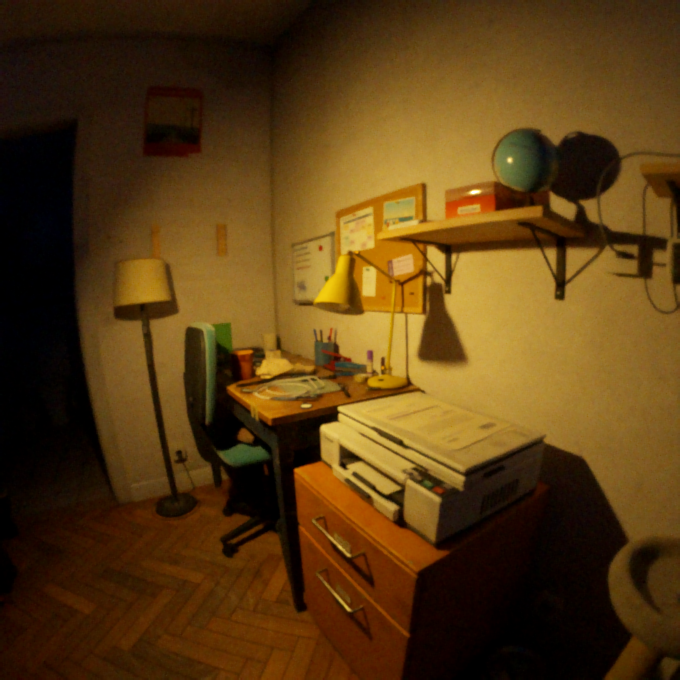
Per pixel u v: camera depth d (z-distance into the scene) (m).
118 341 1.589
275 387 1.155
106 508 1.725
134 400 1.703
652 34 0.300
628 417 0.620
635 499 0.622
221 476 2.063
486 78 0.666
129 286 1.321
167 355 1.744
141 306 1.457
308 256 1.572
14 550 1.288
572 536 0.766
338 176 1.279
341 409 0.909
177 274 1.662
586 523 0.731
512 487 0.683
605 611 0.689
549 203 0.662
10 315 2.798
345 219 1.281
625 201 0.521
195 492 1.931
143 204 1.468
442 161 0.870
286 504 0.997
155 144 1.394
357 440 0.812
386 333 1.242
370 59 0.960
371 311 1.288
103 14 0.865
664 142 0.407
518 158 0.543
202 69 1.360
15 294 2.845
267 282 1.934
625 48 0.366
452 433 0.726
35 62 0.874
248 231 1.794
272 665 0.935
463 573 0.640
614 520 0.668
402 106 0.922
